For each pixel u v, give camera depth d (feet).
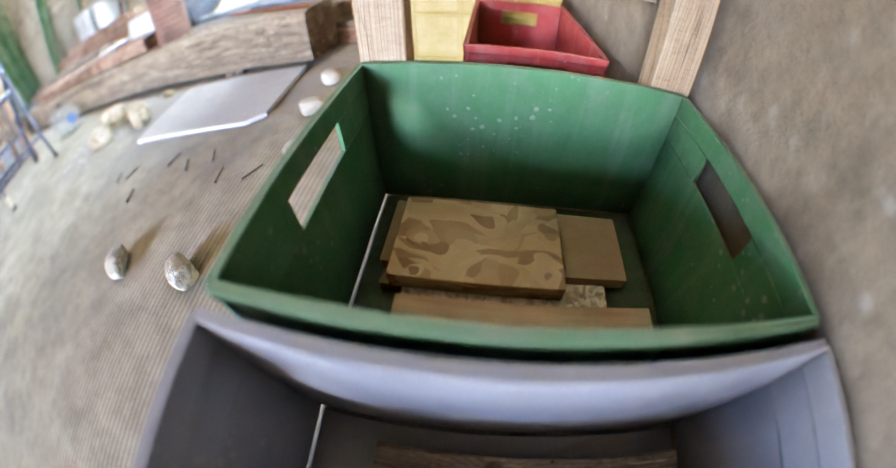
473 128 1.315
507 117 1.257
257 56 2.898
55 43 4.608
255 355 0.536
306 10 2.589
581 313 1.027
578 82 1.098
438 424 0.890
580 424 0.742
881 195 0.284
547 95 1.160
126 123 2.673
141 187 1.814
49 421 0.594
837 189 0.424
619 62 1.892
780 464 0.360
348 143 1.115
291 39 2.767
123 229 1.528
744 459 0.484
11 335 0.789
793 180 0.588
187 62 2.909
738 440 0.536
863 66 0.284
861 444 0.193
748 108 0.770
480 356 0.547
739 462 0.496
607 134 1.243
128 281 1.265
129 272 1.306
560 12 2.296
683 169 1.063
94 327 1.040
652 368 0.405
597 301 1.096
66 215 1.625
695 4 0.806
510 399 0.491
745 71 0.757
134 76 2.984
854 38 0.287
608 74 2.105
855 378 0.283
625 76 1.812
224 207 1.651
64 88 3.060
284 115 2.328
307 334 0.591
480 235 1.222
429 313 1.039
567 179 1.453
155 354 1.023
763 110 0.697
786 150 0.612
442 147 1.405
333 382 0.571
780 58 0.579
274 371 0.630
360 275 1.368
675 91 1.084
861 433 0.207
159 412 0.329
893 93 0.213
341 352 0.437
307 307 0.484
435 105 1.253
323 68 2.966
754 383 0.480
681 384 0.416
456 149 1.405
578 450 0.857
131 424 0.778
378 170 1.499
